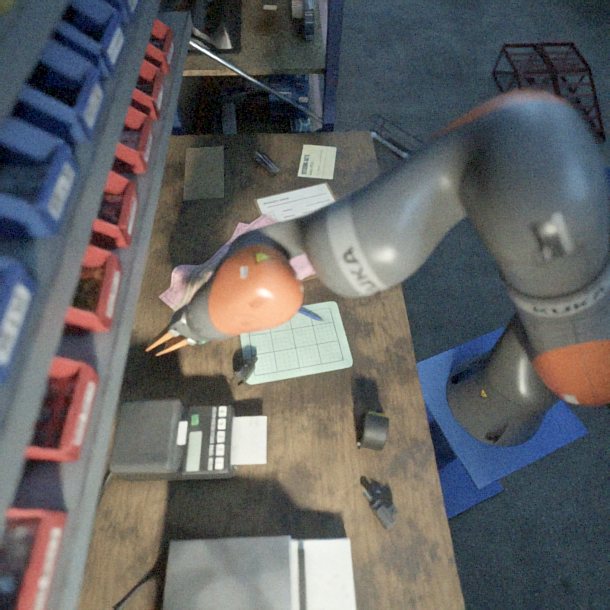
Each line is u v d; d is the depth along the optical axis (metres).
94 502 0.452
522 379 0.845
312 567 0.677
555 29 3.510
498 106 0.445
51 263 0.404
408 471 0.801
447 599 0.695
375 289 0.535
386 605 0.690
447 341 1.960
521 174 0.387
